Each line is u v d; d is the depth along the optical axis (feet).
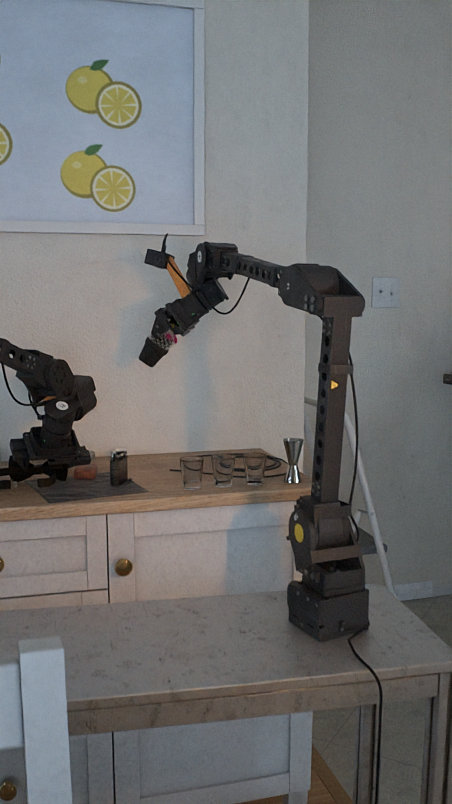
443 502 9.994
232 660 3.648
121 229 5.816
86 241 5.832
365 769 4.671
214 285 5.269
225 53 5.933
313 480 4.037
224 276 5.281
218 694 3.404
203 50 5.807
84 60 5.616
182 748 5.132
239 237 6.158
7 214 5.612
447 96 9.266
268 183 6.165
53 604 4.732
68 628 3.994
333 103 8.879
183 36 5.790
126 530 4.799
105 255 5.885
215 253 5.008
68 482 5.173
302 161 6.220
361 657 3.676
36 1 5.468
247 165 6.099
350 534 4.033
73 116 5.648
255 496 4.967
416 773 6.299
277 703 3.475
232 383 6.301
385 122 9.087
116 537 4.787
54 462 4.961
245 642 3.842
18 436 5.882
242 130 6.050
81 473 5.251
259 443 6.435
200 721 3.411
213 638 3.887
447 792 3.723
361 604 3.950
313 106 8.817
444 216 9.462
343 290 3.975
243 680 3.454
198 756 5.173
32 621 4.076
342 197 9.060
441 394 9.775
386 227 9.266
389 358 9.504
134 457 6.005
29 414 5.883
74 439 5.019
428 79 9.168
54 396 4.745
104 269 5.897
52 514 4.618
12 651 3.721
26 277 5.745
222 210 6.091
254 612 4.214
